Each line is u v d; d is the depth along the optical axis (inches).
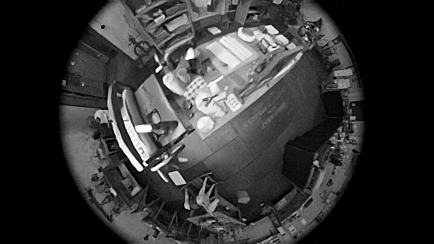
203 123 20.97
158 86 20.01
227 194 50.82
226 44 23.66
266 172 51.55
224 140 52.74
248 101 23.56
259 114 53.36
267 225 29.47
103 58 46.30
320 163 18.45
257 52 24.33
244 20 50.08
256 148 52.43
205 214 27.07
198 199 31.28
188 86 23.67
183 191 50.89
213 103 20.53
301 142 40.46
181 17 33.25
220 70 23.27
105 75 52.67
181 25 38.54
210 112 23.01
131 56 37.99
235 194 50.77
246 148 52.49
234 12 47.25
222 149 52.50
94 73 32.74
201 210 49.77
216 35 56.10
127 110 15.15
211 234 44.36
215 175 51.70
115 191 18.64
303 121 53.10
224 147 52.56
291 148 42.54
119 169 43.19
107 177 19.93
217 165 52.04
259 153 52.26
